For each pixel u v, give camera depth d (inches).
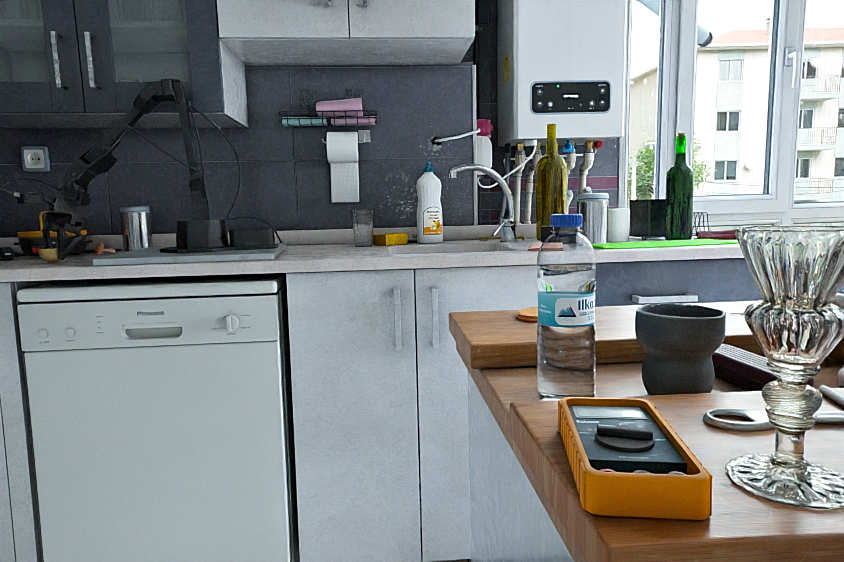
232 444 58.38
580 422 17.35
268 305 56.87
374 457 59.74
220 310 56.60
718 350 29.12
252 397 57.97
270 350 57.55
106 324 56.00
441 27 65.55
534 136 79.53
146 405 57.32
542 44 78.19
